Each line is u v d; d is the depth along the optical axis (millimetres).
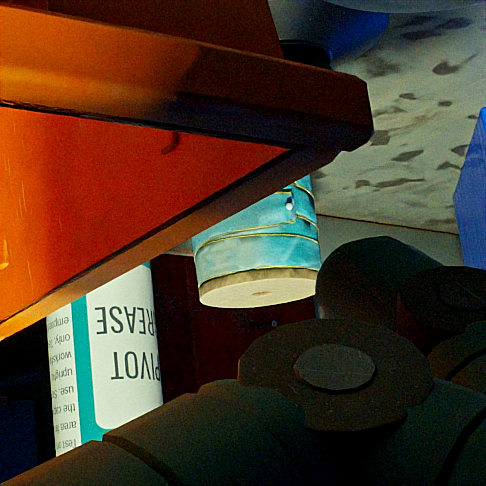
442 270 229
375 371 133
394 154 589
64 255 281
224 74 176
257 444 119
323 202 670
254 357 137
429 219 744
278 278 499
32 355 5471
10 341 4987
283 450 119
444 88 497
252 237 504
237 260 503
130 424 127
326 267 244
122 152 251
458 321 209
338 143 195
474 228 610
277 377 133
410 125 544
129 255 261
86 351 439
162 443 119
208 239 515
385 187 652
